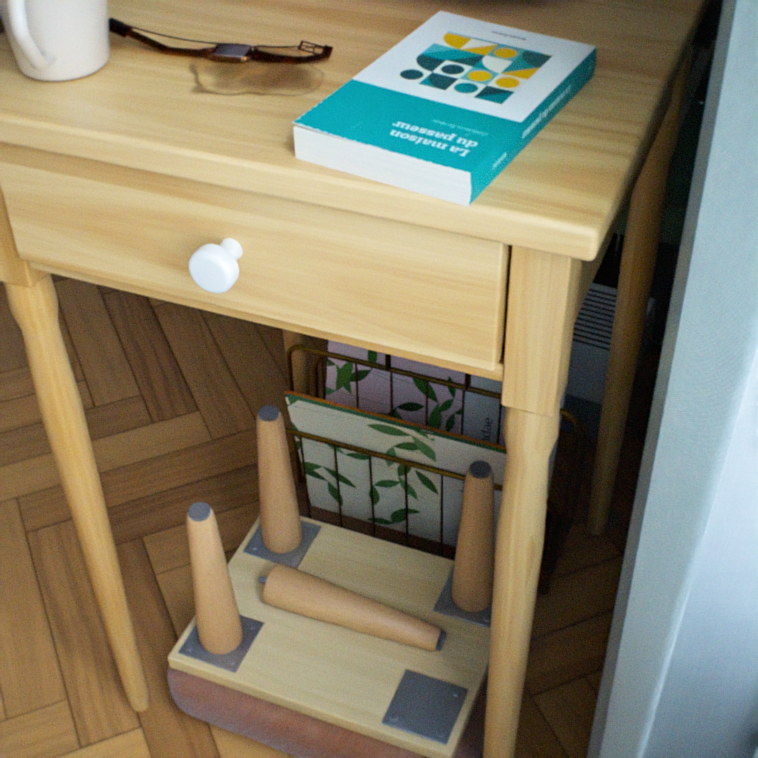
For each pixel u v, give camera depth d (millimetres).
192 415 1526
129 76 730
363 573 1189
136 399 1553
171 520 1382
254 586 1179
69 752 1142
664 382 701
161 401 1549
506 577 808
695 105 1327
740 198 466
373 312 689
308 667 1101
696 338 526
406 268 658
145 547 1349
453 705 1063
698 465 544
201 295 737
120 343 1648
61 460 933
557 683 1195
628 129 664
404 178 614
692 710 759
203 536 1011
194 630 1134
